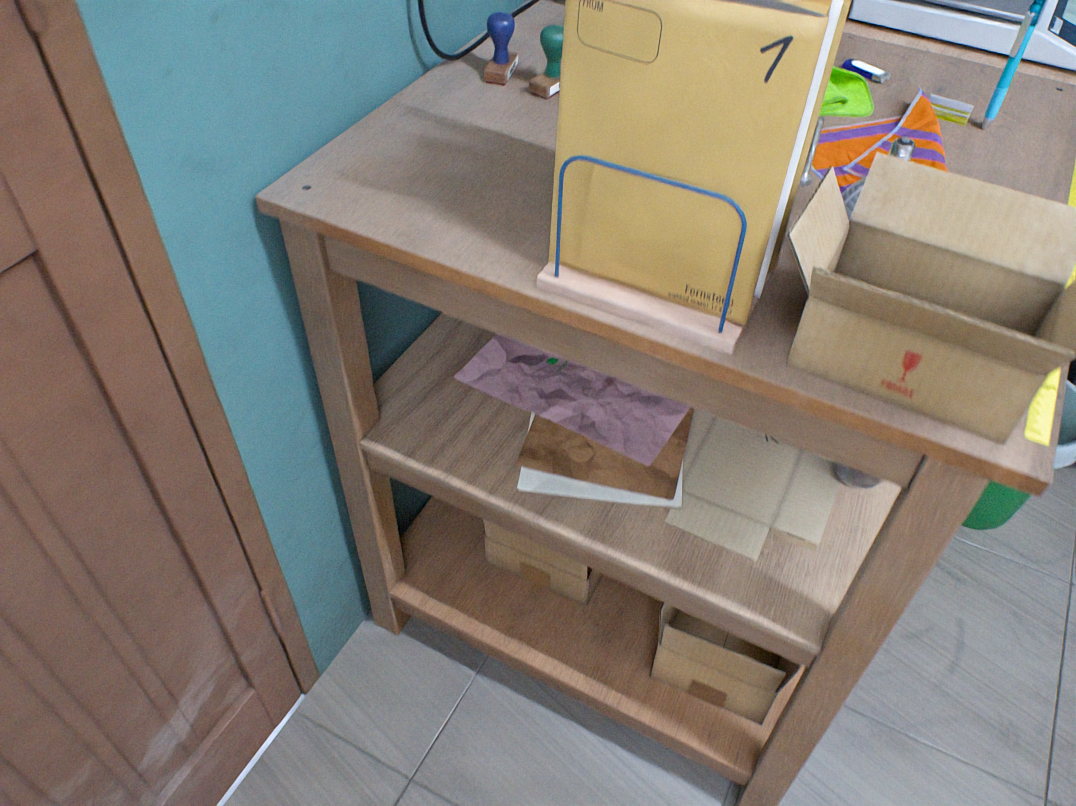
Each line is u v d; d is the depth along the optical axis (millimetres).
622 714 1159
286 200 782
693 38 532
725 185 587
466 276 721
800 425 679
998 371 565
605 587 1283
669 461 1004
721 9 515
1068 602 1439
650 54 551
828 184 633
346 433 1016
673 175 598
